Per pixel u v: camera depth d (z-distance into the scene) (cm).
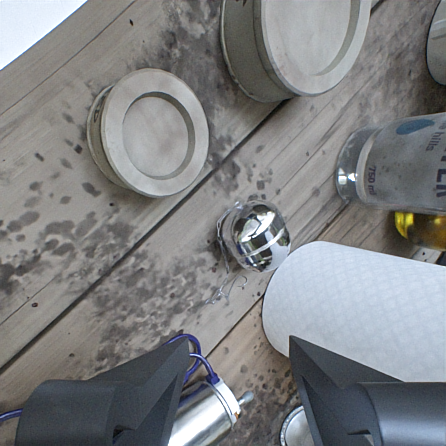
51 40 23.6
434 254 49.8
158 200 29.3
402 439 8.1
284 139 33.7
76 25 24.1
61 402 9.0
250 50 26.6
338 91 35.2
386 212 43.1
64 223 26.2
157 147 24.7
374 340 27.6
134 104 23.3
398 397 8.4
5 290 25.6
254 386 40.0
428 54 39.0
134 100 22.8
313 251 36.2
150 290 30.7
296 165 35.1
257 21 25.2
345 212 40.0
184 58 27.5
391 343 26.7
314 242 38.2
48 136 24.6
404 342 26.1
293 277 35.0
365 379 10.8
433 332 25.1
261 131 32.3
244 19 26.1
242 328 37.1
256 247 29.2
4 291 25.6
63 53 24.1
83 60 24.6
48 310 27.3
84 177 26.2
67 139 25.2
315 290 32.6
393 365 26.5
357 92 36.4
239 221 29.2
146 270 30.1
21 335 26.9
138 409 10.5
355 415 9.3
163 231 30.1
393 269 30.1
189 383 35.5
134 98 22.7
